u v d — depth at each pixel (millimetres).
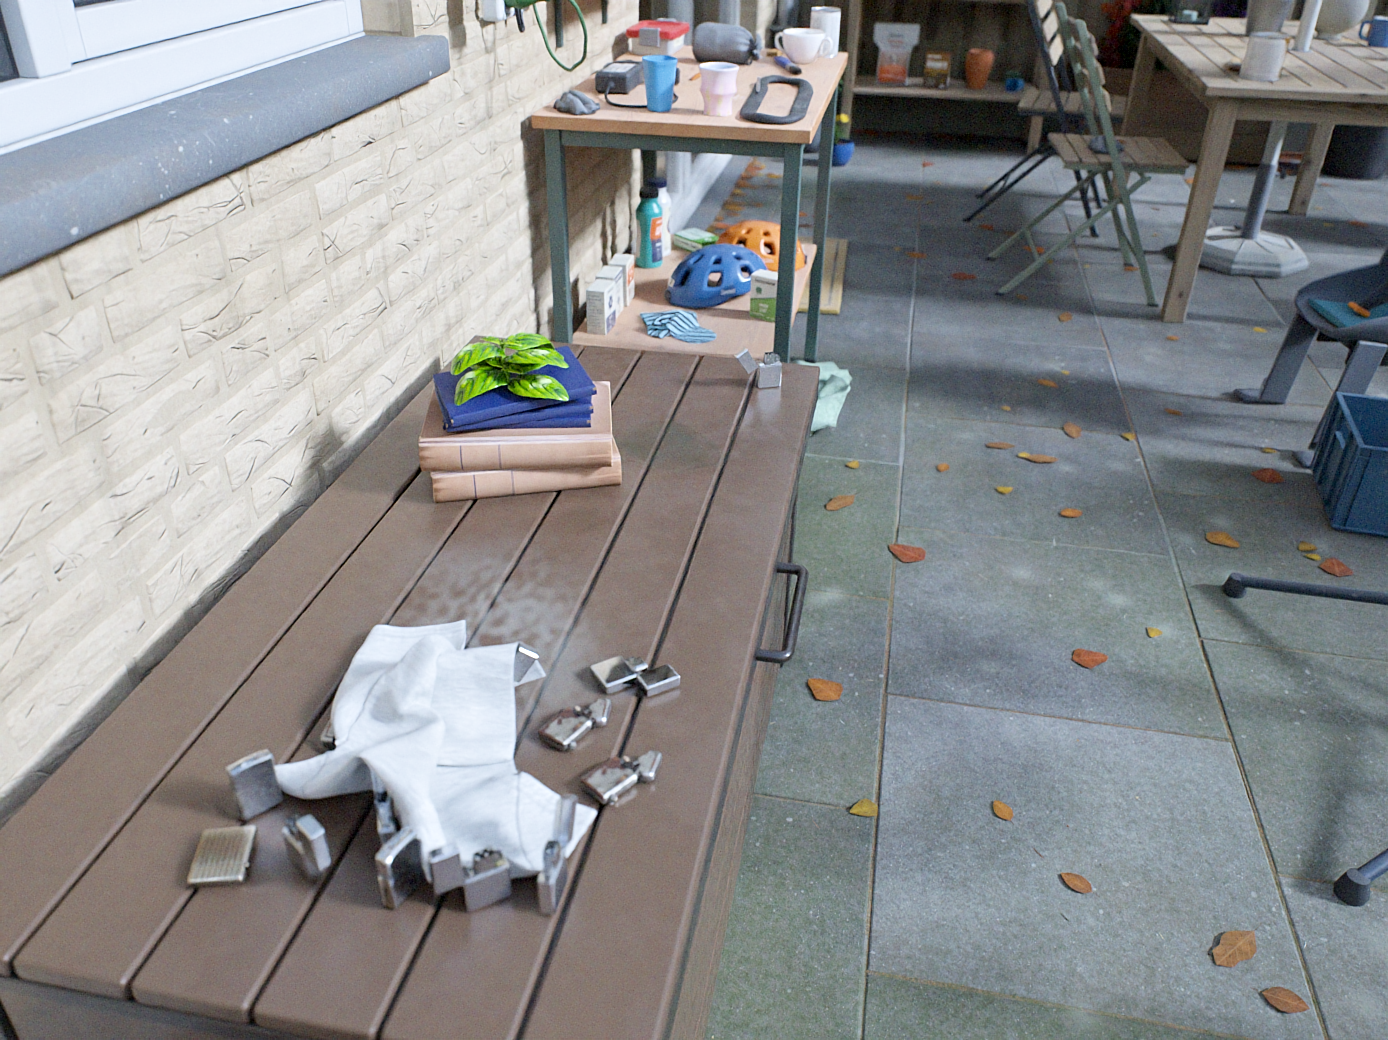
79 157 1072
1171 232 4517
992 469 2785
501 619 1229
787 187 2221
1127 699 2038
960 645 2170
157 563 1256
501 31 2093
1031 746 1930
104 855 939
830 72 2676
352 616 1230
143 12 1282
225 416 1350
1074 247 4342
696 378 1786
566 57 2488
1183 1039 1458
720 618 1235
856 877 1680
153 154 1109
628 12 2974
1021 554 2451
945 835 1754
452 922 885
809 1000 1500
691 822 978
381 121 1659
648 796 1004
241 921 883
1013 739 1944
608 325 2560
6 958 855
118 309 1140
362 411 1703
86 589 1144
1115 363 3364
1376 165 5221
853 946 1574
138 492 1205
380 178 1679
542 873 876
